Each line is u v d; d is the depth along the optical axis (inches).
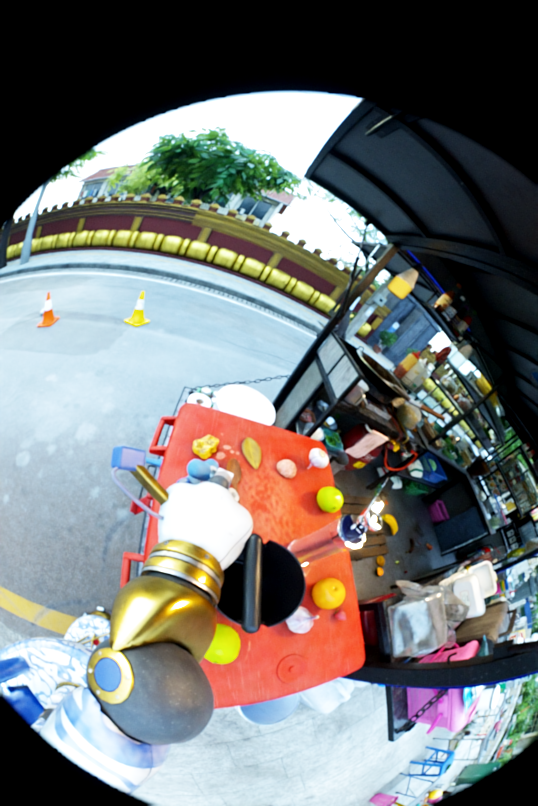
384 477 61.94
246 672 9.93
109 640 2.06
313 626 14.44
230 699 7.99
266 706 23.35
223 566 5.97
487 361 48.19
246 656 10.76
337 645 14.09
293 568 11.97
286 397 57.30
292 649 12.47
